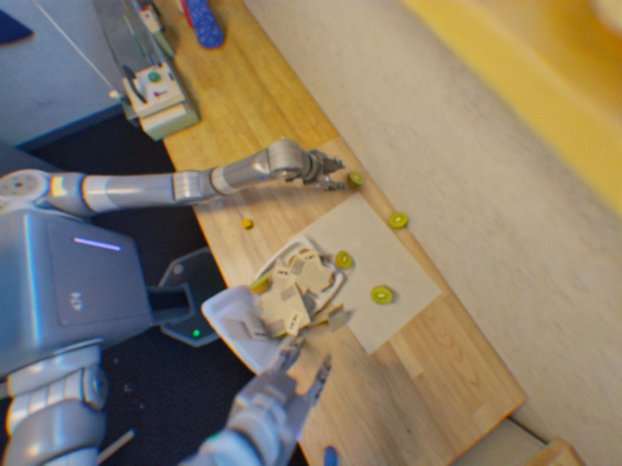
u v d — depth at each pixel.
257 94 0.839
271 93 0.841
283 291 0.567
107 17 0.875
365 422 0.544
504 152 0.327
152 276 1.374
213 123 0.797
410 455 0.525
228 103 0.825
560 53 0.099
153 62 0.799
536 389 0.523
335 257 0.631
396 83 0.446
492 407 0.556
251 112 0.814
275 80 0.860
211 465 0.179
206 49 0.905
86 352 0.389
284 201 0.712
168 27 0.942
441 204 0.506
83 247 0.454
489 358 0.589
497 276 0.461
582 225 0.284
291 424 0.241
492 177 0.363
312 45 0.661
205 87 0.846
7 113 1.388
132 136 1.672
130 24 0.864
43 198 0.446
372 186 0.732
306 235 0.680
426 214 0.576
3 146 1.141
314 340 0.596
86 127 1.692
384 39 0.418
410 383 0.570
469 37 0.116
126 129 1.690
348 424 0.542
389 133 0.546
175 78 0.788
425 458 0.524
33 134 1.555
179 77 0.859
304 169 0.460
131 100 0.704
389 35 0.403
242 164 0.458
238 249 0.665
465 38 0.118
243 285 0.561
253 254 0.661
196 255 1.158
